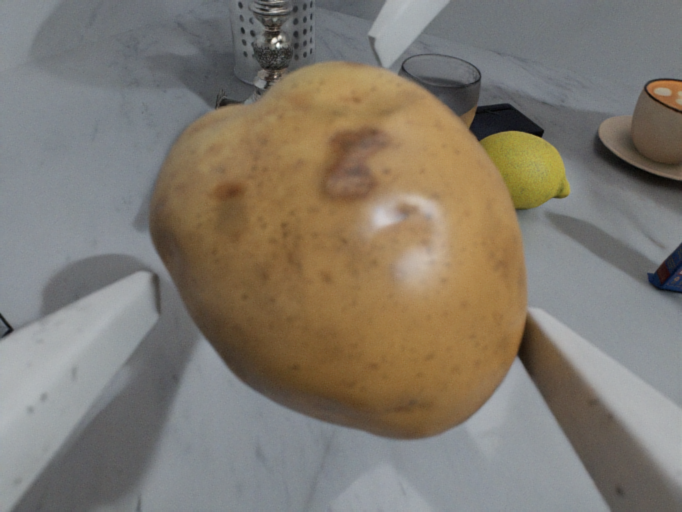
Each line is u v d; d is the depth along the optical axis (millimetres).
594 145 542
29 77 572
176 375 285
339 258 64
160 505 232
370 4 815
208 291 71
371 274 64
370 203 64
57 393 61
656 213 449
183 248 73
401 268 64
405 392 69
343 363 67
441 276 66
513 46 739
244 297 67
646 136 492
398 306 64
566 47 701
